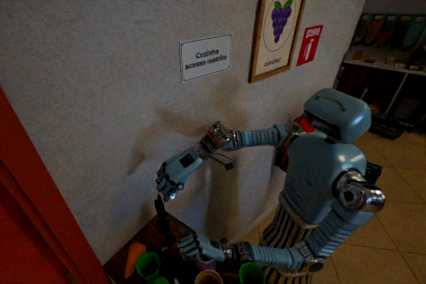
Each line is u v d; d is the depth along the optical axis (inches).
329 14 48.11
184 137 35.94
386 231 78.87
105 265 32.50
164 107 30.57
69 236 25.25
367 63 134.65
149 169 33.99
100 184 27.08
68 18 18.30
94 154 24.90
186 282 29.70
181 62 28.88
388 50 140.43
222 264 32.01
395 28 128.60
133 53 24.45
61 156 21.83
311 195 33.54
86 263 28.97
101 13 20.32
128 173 30.47
